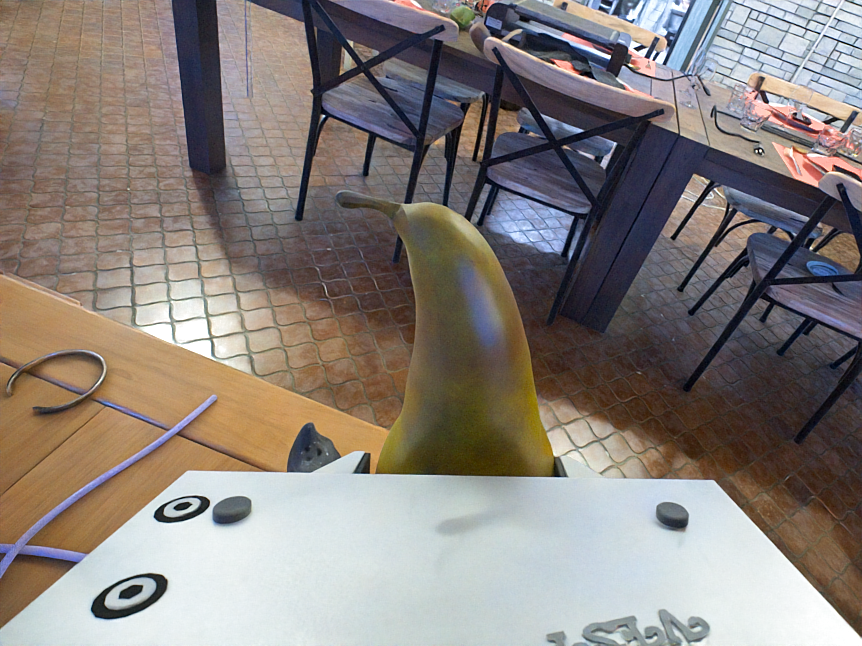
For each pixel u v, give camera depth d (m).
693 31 3.615
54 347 0.423
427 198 2.182
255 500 0.091
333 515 0.088
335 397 1.291
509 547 0.082
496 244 2.057
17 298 0.448
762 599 0.074
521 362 0.123
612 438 1.446
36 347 0.418
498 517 0.090
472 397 0.116
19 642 0.059
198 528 0.082
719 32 3.171
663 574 0.078
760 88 2.107
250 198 1.828
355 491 0.096
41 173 1.619
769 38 3.117
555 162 1.745
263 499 0.091
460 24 1.549
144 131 1.963
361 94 1.719
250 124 2.238
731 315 2.151
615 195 1.525
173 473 0.374
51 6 2.588
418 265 0.109
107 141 1.847
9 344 0.414
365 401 1.307
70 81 2.089
